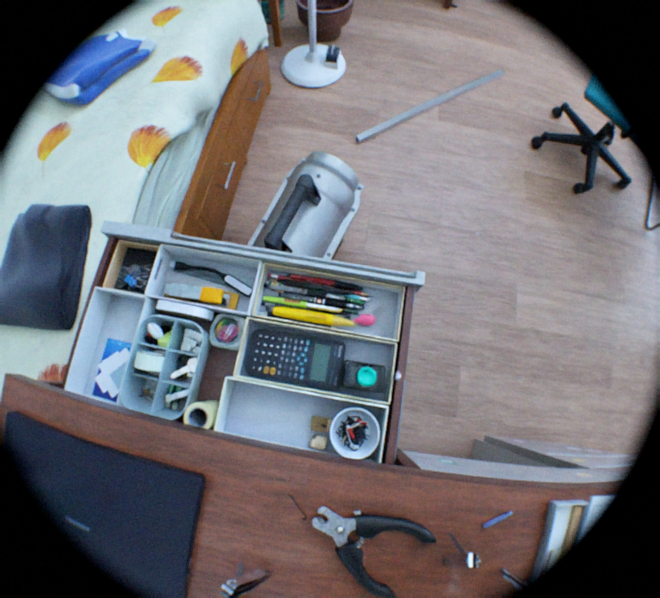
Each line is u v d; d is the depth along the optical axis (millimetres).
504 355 1148
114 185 704
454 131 1404
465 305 1196
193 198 948
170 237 520
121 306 541
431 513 361
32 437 359
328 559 348
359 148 1373
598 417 1084
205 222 1064
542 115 1447
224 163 1115
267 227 928
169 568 324
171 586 318
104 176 712
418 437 1077
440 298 1203
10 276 603
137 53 793
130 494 346
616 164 1261
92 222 679
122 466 354
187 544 333
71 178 715
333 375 499
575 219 1296
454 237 1267
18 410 385
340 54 1453
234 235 1266
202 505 362
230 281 539
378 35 1575
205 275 551
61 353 610
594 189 1340
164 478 352
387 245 1257
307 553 349
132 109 765
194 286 515
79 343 480
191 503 345
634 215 1311
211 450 379
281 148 1372
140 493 347
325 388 494
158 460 375
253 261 522
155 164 780
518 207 1306
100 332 529
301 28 1589
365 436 476
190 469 373
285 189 957
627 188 1351
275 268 539
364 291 549
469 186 1329
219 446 381
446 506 363
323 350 509
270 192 1316
